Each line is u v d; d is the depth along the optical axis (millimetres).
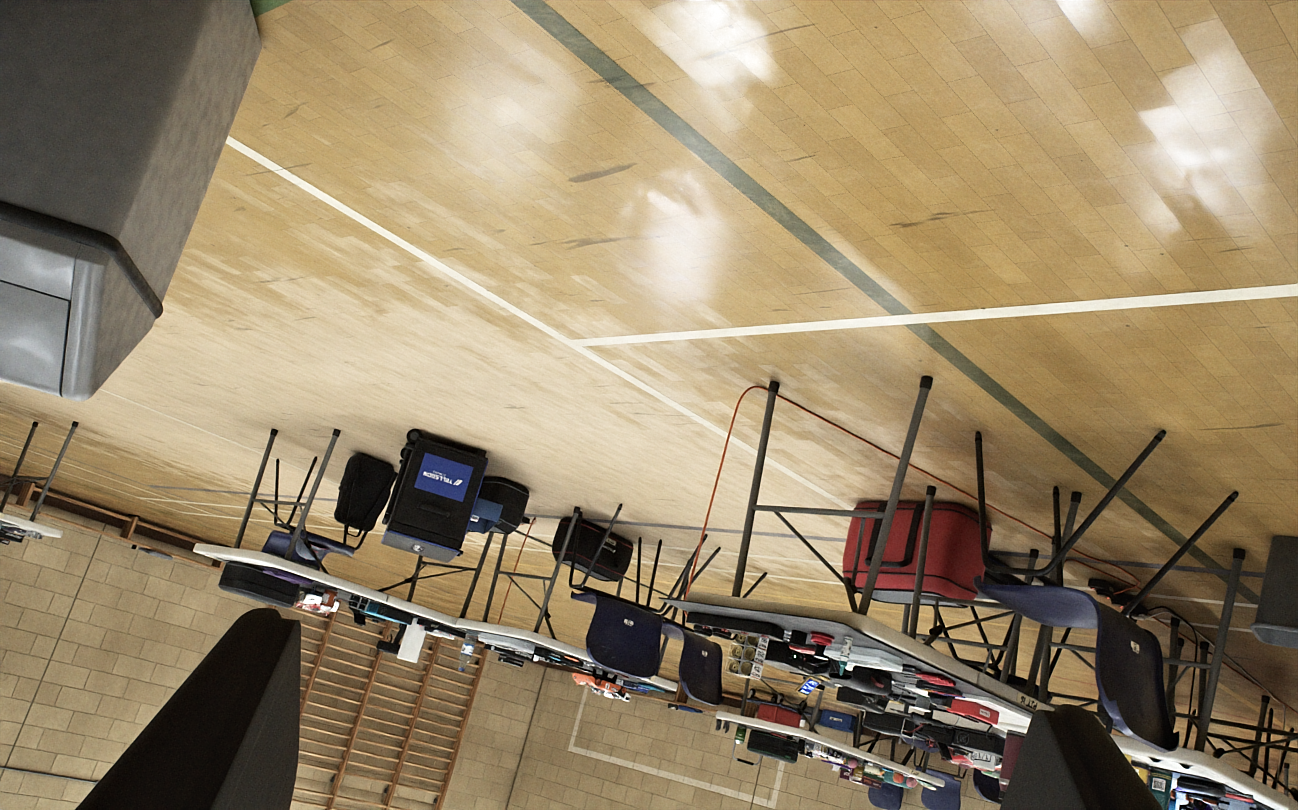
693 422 4353
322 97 2701
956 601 4097
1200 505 3773
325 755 15399
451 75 2456
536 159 2707
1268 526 3797
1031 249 2513
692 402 4126
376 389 5128
